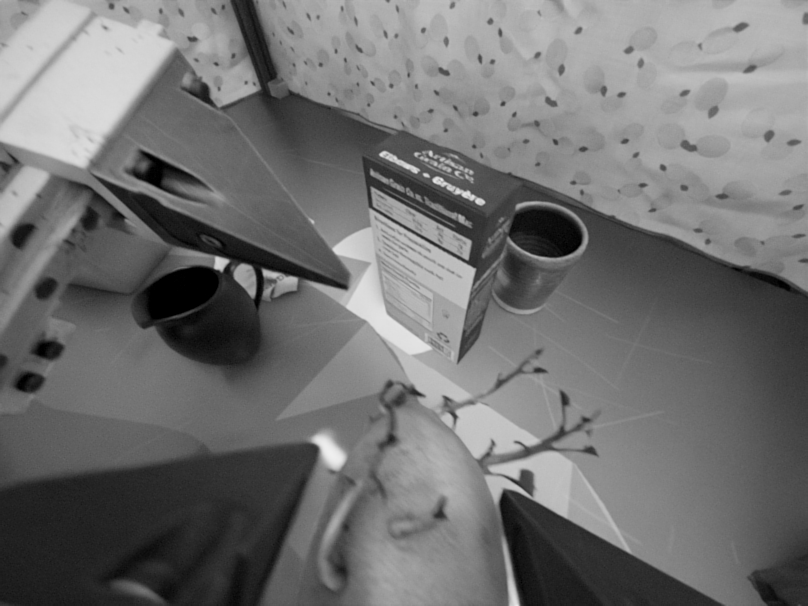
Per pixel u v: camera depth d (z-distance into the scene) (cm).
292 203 9.9
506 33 41.8
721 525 28.0
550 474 30.5
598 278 43.1
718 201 40.3
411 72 53.1
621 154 43.0
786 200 36.0
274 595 26.2
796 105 31.4
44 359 10.2
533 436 32.4
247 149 9.5
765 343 37.3
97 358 38.4
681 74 34.5
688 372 35.7
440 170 22.4
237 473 6.1
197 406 35.0
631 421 33.0
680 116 36.8
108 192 8.4
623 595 5.2
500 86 46.6
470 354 37.5
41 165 7.9
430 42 48.3
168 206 8.3
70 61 8.1
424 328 35.4
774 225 38.1
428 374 36.3
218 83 68.8
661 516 28.5
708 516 28.3
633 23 34.6
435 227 23.4
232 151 9.2
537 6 38.3
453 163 22.8
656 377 35.5
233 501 5.1
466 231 21.7
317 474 31.0
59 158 7.4
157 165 8.4
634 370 36.0
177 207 8.3
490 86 47.6
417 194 22.4
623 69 37.6
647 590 5.5
